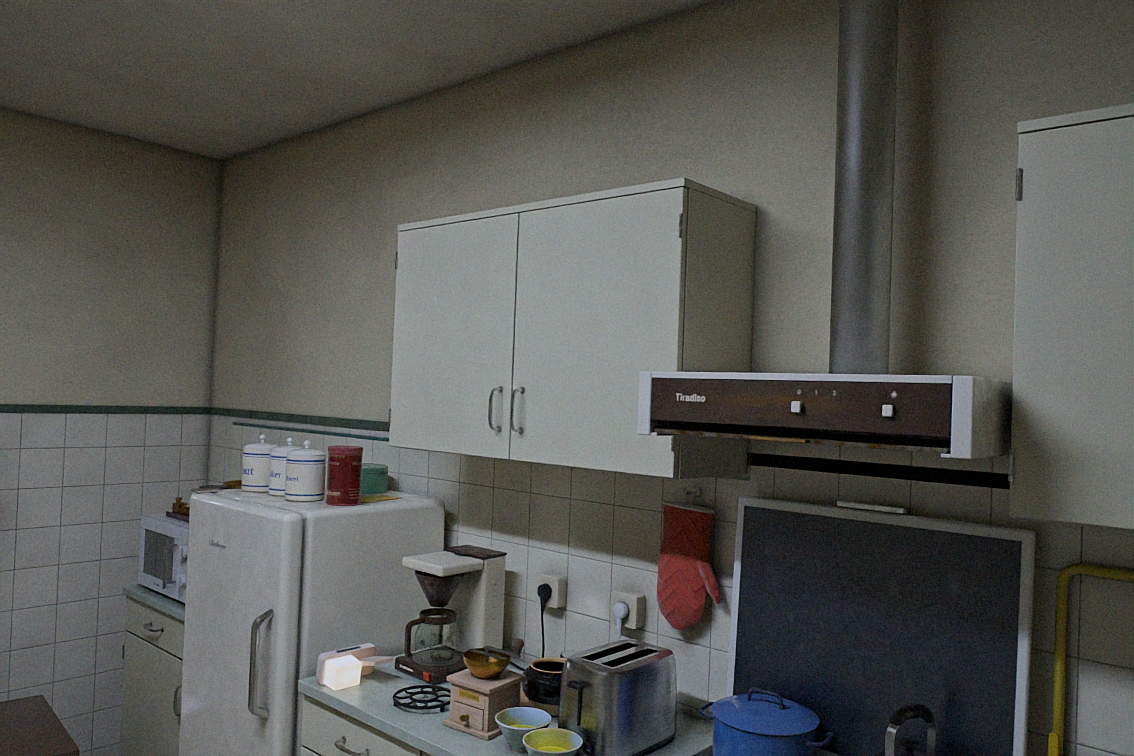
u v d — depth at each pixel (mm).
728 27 2027
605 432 1839
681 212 1733
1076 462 1248
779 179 1921
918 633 1601
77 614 3296
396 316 2346
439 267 2233
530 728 1730
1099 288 1238
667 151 2130
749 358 1941
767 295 1929
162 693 2974
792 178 1900
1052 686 1514
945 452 1236
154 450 3509
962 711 1538
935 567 1593
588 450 1869
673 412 1546
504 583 2327
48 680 3222
